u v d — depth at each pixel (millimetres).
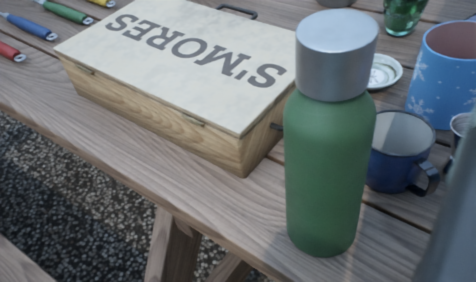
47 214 1571
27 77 851
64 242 1475
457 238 159
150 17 774
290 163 416
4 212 1602
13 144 1868
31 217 1570
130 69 662
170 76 638
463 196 161
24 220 1565
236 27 718
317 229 462
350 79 329
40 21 1013
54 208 1588
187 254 775
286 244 523
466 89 575
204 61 657
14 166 1770
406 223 540
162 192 604
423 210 539
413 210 541
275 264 506
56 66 871
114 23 771
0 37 972
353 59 316
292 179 430
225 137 559
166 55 680
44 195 1639
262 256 515
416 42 793
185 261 779
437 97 596
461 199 161
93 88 731
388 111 557
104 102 740
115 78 653
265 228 542
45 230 1521
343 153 373
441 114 611
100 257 1415
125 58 686
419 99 620
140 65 667
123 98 682
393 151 604
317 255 501
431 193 516
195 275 1328
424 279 166
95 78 699
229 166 603
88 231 1495
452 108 599
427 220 529
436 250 165
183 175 623
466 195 160
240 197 582
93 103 772
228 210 569
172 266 747
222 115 561
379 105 684
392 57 771
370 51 322
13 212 1597
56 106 776
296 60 346
